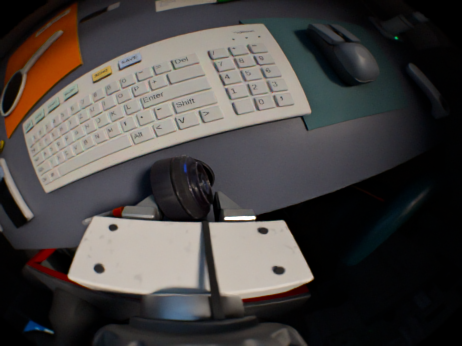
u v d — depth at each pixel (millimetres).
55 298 257
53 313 178
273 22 114
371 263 971
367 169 188
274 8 102
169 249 82
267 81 139
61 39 85
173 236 91
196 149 173
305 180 189
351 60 106
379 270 850
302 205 916
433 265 496
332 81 145
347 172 188
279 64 131
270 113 151
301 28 116
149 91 138
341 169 186
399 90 141
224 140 171
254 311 308
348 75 126
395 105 151
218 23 117
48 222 203
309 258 1264
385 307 469
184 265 74
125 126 146
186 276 68
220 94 143
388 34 89
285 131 169
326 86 148
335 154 179
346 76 129
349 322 656
